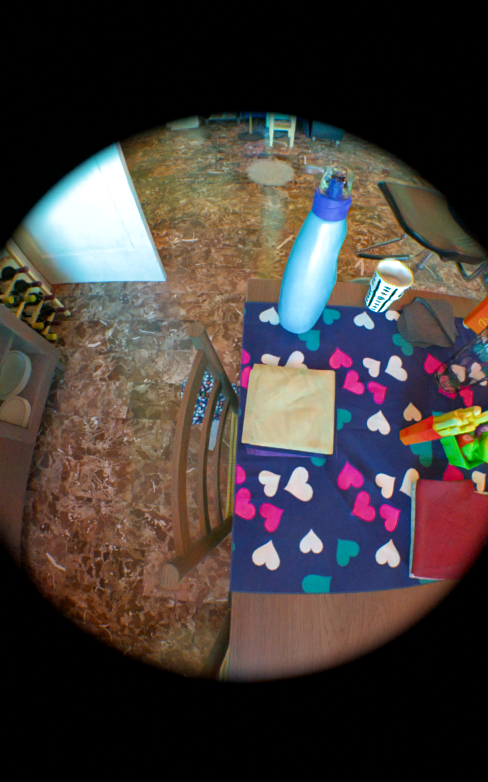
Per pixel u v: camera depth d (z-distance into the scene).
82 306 1.480
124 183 0.932
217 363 0.464
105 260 1.361
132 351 1.365
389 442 0.442
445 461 0.427
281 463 0.434
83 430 1.222
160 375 1.314
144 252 1.305
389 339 0.512
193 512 1.094
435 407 0.462
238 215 1.725
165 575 0.269
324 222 0.306
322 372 0.477
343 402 0.468
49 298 1.225
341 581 0.370
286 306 0.432
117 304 1.475
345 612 0.354
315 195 0.293
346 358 0.498
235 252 1.596
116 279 1.512
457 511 0.390
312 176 1.910
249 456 0.439
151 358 1.348
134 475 1.149
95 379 1.313
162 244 1.639
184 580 1.001
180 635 0.923
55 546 1.038
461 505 0.392
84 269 1.428
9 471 0.910
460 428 0.321
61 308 1.328
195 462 1.166
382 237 1.649
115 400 1.272
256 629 0.350
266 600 0.364
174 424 1.227
